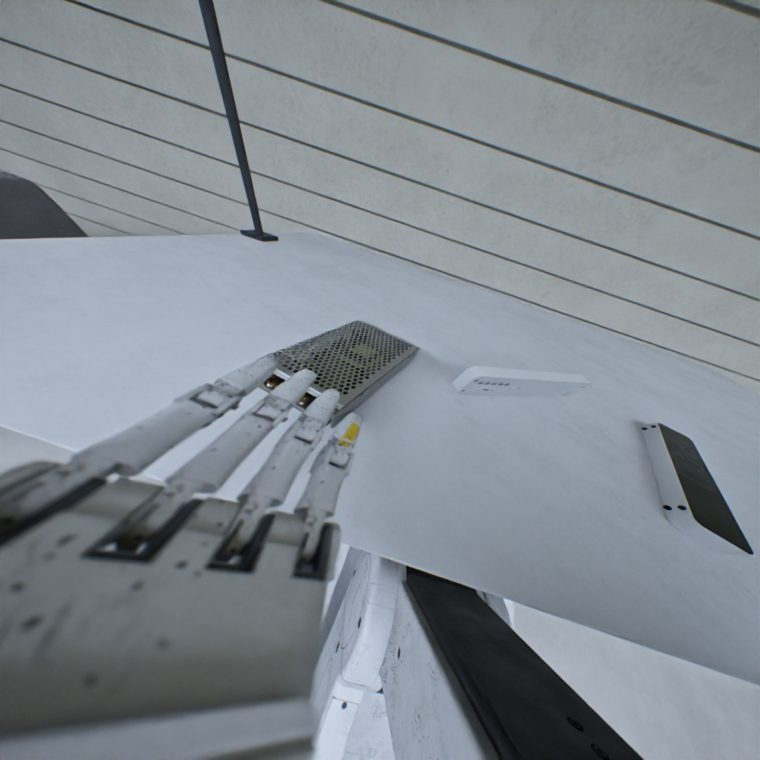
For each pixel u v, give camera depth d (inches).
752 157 16.09
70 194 35.64
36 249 10.16
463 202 22.74
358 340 9.07
